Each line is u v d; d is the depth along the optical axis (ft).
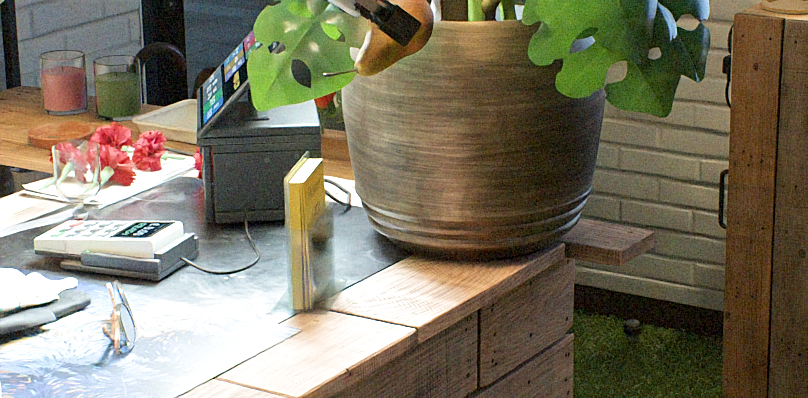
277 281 7.871
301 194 7.409
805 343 13.520
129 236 7.951
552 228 8.064
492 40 7.695
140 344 7.221
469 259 8.062
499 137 7.746
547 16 7.358
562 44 7.432
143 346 7.202
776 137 13.260
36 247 8.096
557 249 8.238
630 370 14.867
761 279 13.574
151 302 7.644
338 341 7.235
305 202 7.430
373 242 8.324
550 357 8.523
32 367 7.025
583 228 8.469
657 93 7.472
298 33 7.496
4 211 8.799
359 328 7.359
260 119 8.531
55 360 7.085
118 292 7.509
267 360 7.067
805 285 13.413
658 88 7.469
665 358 15.112
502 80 7.693
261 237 8.408
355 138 8.068
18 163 10.869
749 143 13.367
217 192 8.508
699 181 15.347
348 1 6.806
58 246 8.052
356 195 8.972
